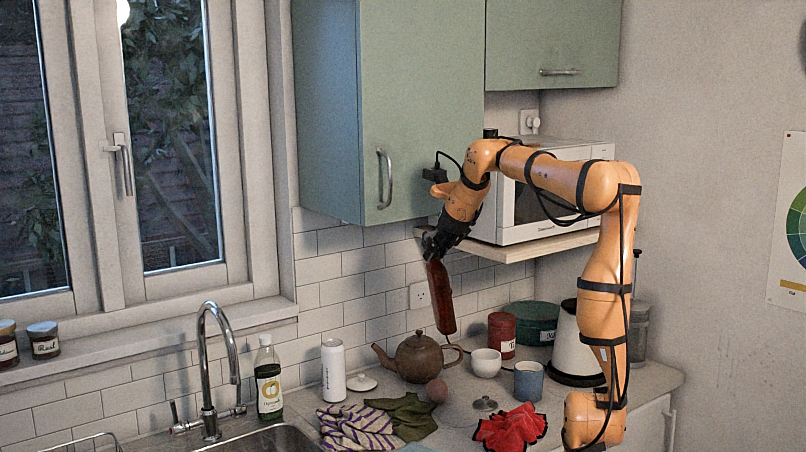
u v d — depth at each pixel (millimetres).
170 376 1684
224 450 1638
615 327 1160
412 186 1630
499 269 2313
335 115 1601
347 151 1581
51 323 1526
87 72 1530
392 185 1538
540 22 1783
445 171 1585
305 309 1883
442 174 1577
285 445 1728
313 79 1661
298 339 1887
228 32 1739
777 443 1780
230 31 1742
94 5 1541
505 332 2062
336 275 1924
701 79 1810
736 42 1716
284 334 1858
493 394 1867
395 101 1556
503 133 2220
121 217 1665
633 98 1991
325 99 1628
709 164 1828
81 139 1578
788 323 1713
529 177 1280
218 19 1717
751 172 1736
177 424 1594
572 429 1187
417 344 1915
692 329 1943
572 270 2281
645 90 1954
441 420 1732
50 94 1521
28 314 1576
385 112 1545
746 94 1716
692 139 1857
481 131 1729
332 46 1567
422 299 2119
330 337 1950
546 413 1758
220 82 1751
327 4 1558
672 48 1865
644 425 1926
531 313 2231
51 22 1495
